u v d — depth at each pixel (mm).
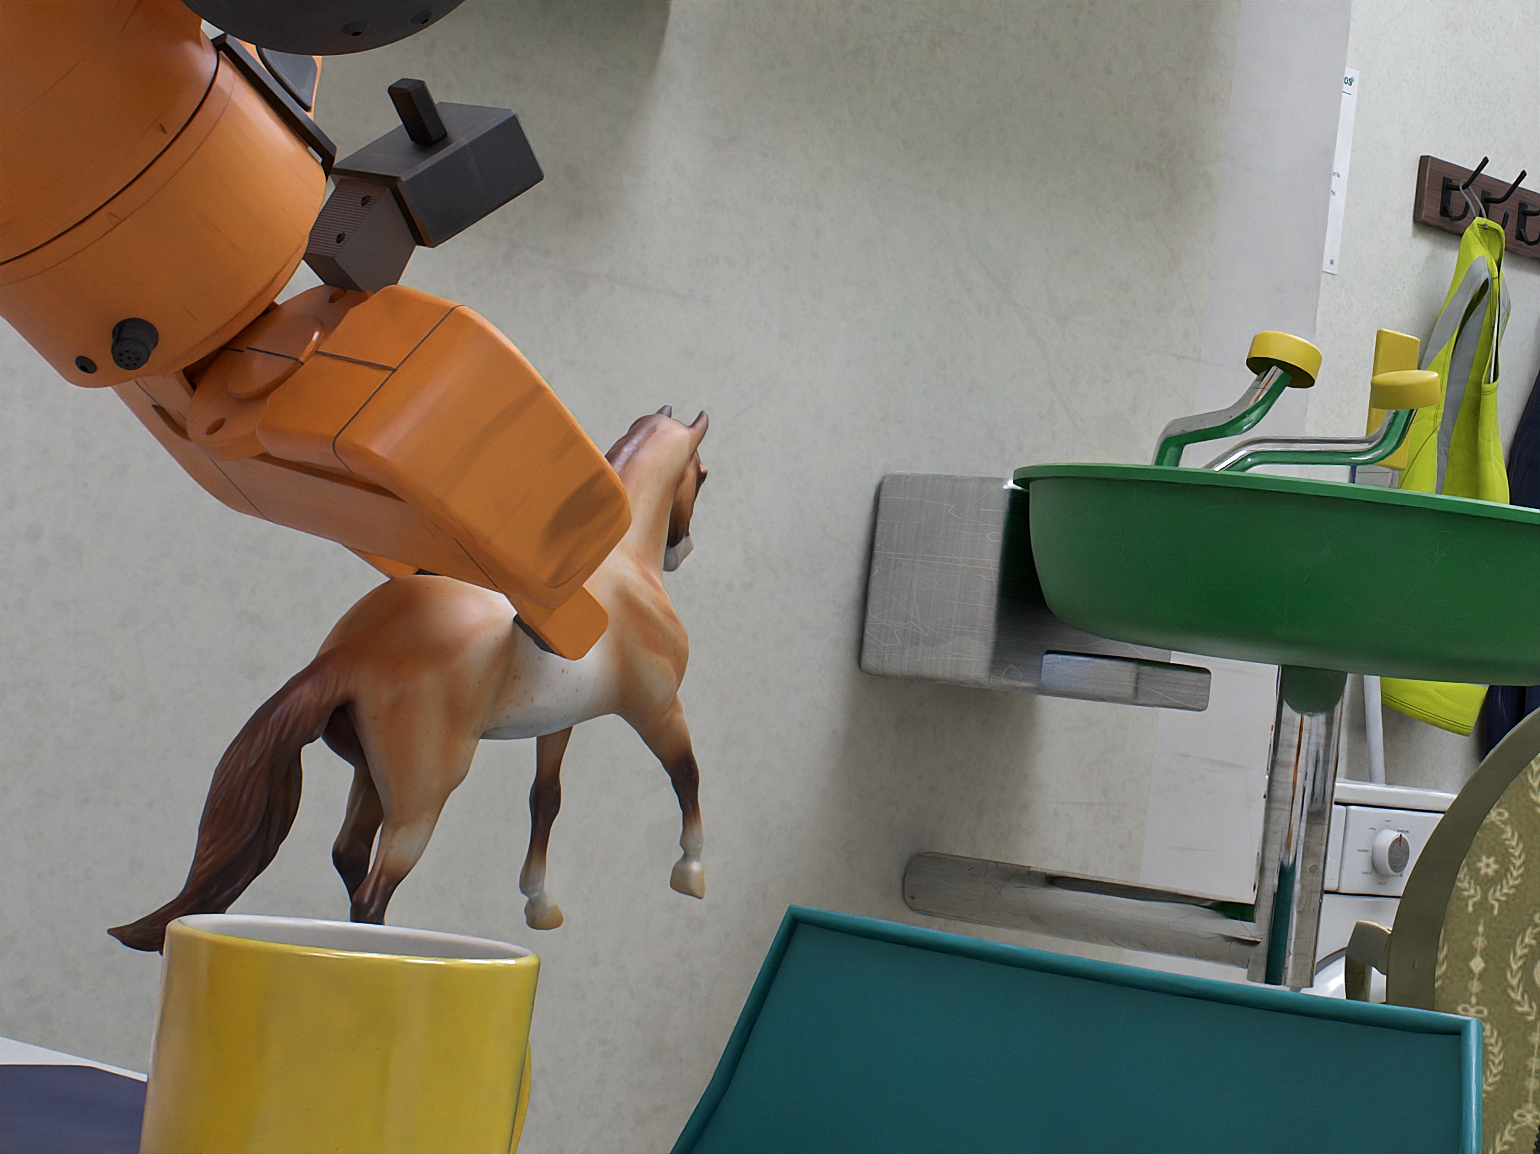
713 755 1620
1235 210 1922
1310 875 1576
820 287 1672
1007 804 1780
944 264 1740
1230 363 1920
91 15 860
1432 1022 1190
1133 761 1857
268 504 1000
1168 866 1881
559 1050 1549
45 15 847
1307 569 1471
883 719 1708
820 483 1673
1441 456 4977
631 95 1578
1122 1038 1293
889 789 1712
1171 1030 1281
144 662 1381
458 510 878
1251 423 1580
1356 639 1481
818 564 1673
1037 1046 1312
